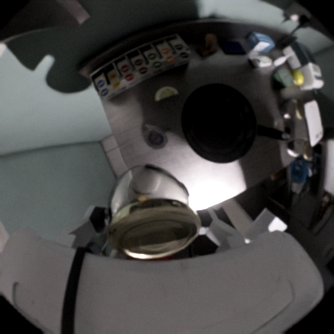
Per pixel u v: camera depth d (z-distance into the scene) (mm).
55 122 379
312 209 545
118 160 1224
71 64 177
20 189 284
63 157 655
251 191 1184
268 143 285
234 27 159
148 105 294
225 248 59
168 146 312
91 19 84
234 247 50
